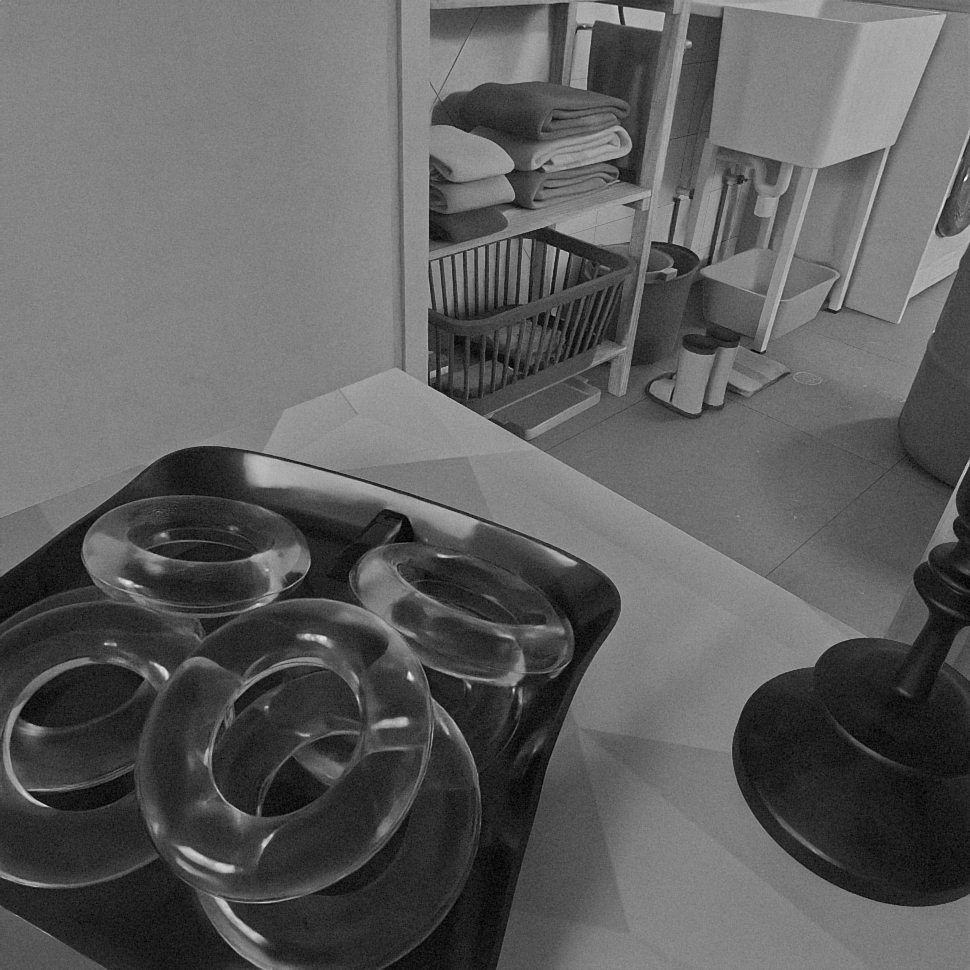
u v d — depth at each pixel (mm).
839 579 1648
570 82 2033
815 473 1957
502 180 1547
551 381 1926
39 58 818
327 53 1031
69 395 996
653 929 356
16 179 852
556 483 624
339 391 723
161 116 925
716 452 2012
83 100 863
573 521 587
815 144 2113
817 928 360
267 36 968
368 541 507
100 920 345
